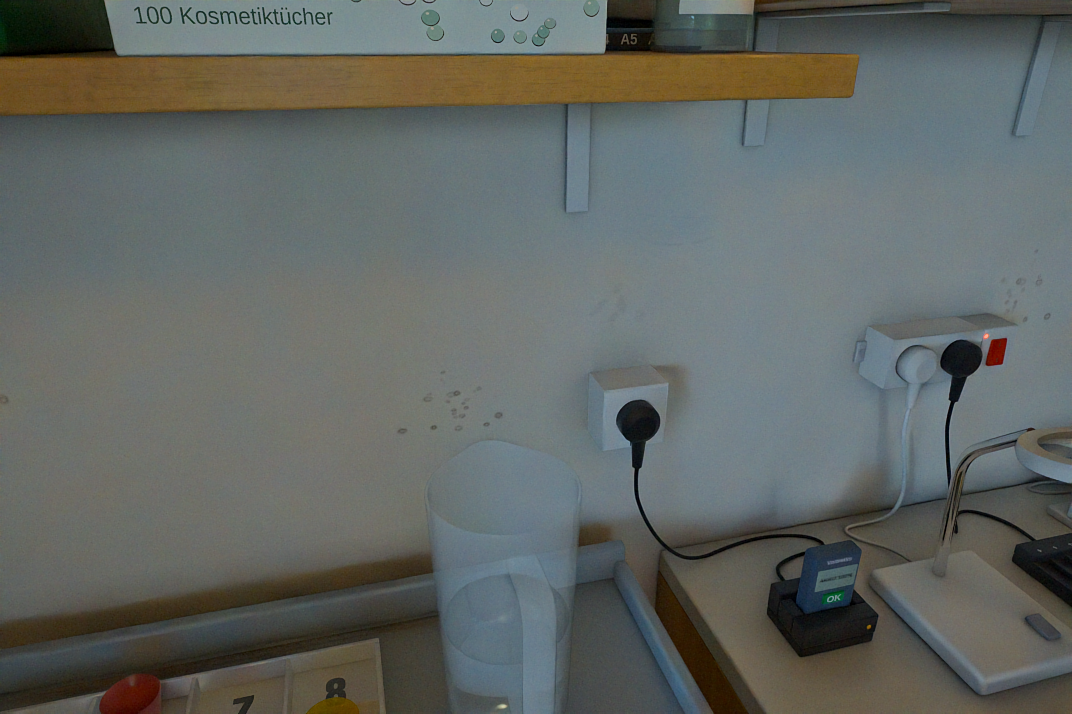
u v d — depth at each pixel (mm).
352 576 715
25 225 520
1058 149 737
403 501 696
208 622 629
